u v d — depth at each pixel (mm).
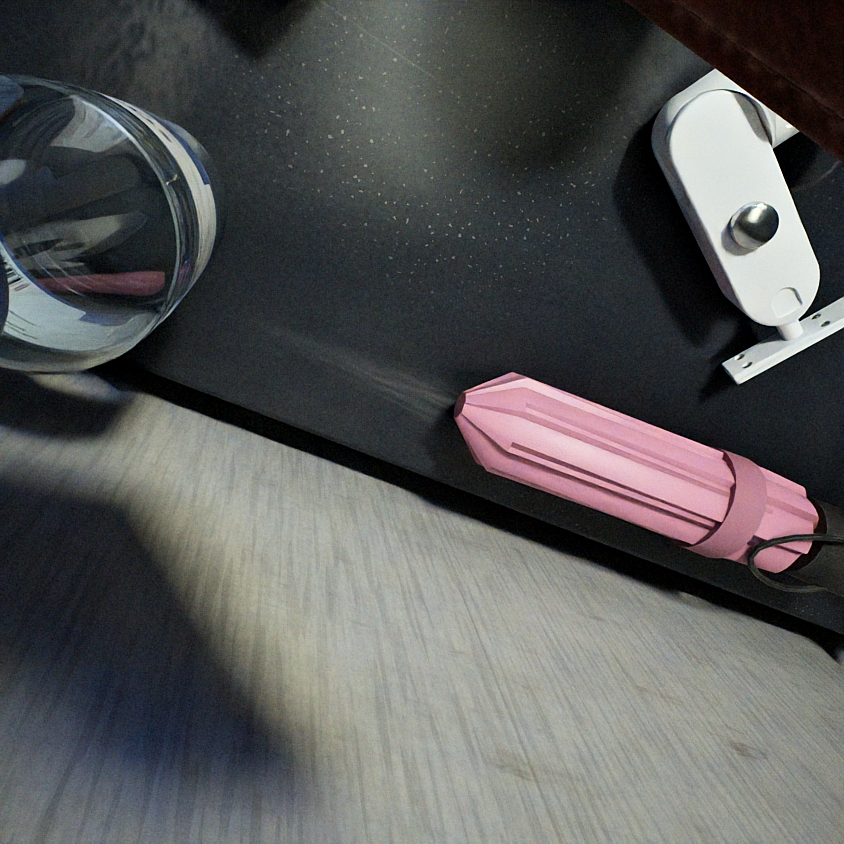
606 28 282
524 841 176
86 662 165
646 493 308
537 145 294
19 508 205
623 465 304
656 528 324
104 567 199
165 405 323
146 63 259
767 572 401
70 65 255
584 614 324
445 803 176
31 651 160
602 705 256
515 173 296
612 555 425
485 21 274
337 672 204
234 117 271
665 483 310
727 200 282
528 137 292
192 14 256
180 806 142
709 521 321
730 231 287
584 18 279
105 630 177
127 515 228
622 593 373
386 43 270
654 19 55
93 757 143
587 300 322
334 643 216
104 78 259
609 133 297
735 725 291
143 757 148
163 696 166
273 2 259
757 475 328
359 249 297
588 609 332
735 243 291
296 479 314
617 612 345
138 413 302
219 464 292
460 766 191
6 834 122
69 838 126
